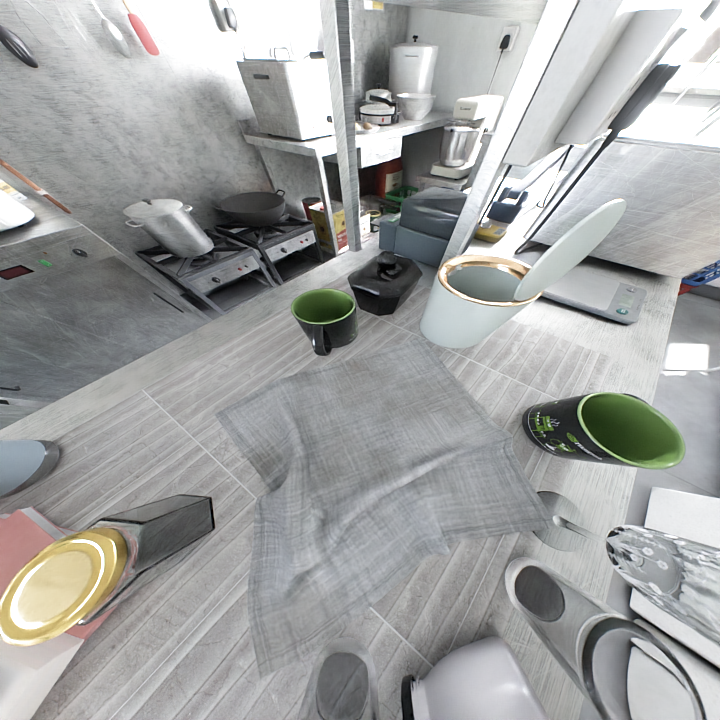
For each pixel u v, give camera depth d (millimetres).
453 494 234
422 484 239
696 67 1127
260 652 172
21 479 221
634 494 951
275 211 1261
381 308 360
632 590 753
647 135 345
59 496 232
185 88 982
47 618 123
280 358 337
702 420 1143
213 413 286
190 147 1115
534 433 251
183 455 256
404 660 171
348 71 263
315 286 440
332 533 200
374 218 1785
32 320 782
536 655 173
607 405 234
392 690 163
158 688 163
